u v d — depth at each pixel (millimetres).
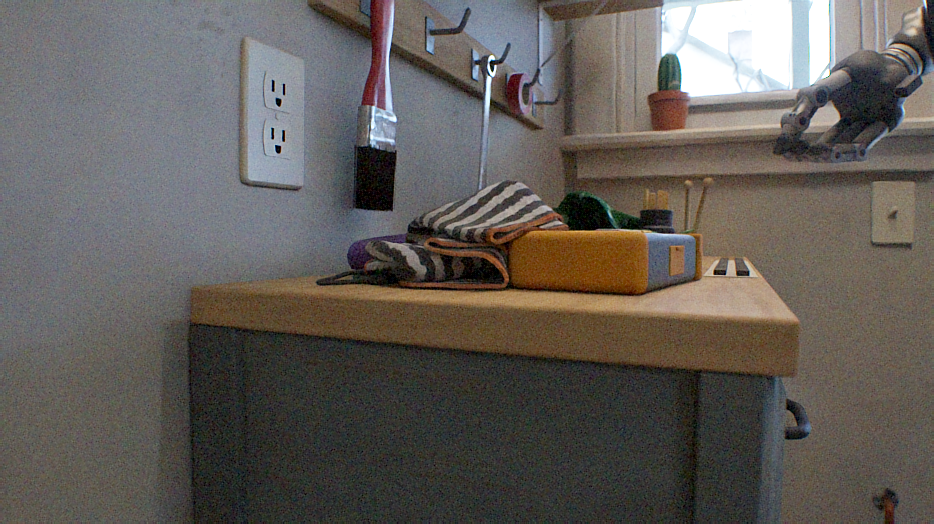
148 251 375
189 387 406
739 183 1146
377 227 622
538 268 364
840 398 1080
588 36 1244
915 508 1029
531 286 369
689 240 438
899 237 1029
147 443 376
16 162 300
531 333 284
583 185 1276
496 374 301
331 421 345
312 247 526
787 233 1113
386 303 318
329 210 547
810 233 1096
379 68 545
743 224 1145
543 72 1142
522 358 295
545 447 291
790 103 1149
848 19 1100
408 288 376
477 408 306
